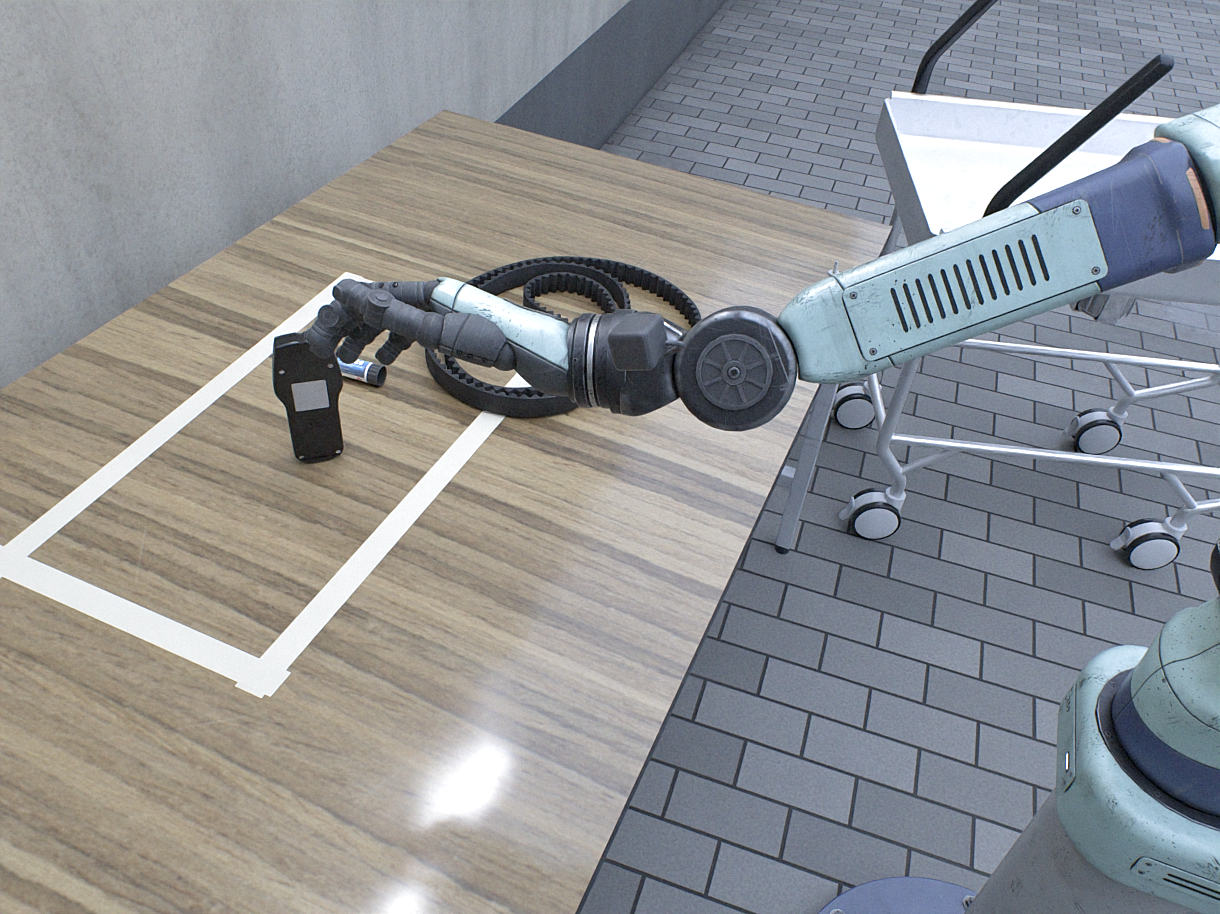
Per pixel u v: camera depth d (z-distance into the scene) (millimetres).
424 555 985
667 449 1139
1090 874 916
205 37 1454
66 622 891
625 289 1342
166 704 836
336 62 1796
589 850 768
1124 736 843
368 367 1171
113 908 709
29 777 779
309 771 800
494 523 1027
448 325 584
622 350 500
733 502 1080
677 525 1046
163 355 1197
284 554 972
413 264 1401
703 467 1120
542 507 1050
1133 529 2117
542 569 983
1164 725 798
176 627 896
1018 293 533
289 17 1631
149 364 1181
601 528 1033
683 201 1616
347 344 653
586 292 1362
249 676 862
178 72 1420
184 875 730
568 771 817
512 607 944
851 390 2388
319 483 1051
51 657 863
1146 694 817
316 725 832
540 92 2827
